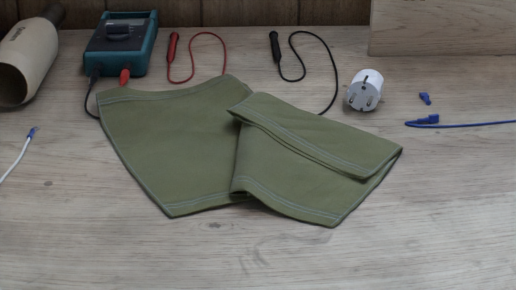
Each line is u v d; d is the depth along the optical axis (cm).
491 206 52.3
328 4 92.3
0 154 58.5
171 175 56.3
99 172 56.7
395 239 48.7
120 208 51.8
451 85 75.1
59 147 60.4
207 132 63.6
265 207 52.7
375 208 52.6
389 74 77.8
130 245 47.4
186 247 47.6
